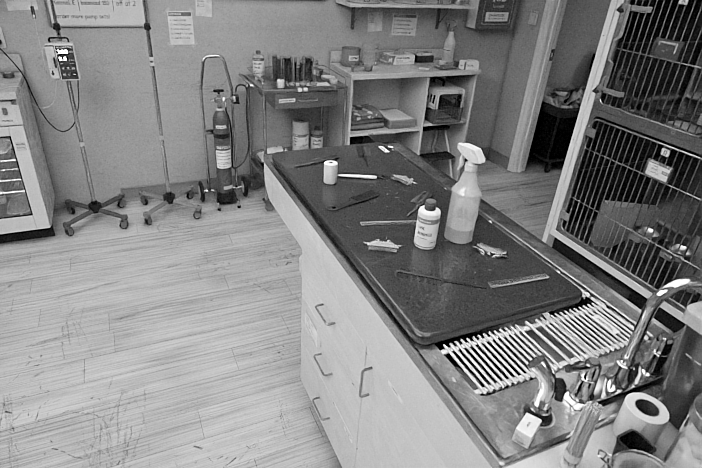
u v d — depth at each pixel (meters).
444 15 3.828
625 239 2.879
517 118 4.367
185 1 3.170
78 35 3.029
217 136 3.374
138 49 3.193
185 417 2.033
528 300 1.253
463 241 1.467
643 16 2.539
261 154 3.683
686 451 0.795
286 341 2.450
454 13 3.953
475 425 0.946
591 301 1.345
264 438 1.969
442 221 1.589
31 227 2.988
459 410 0.976
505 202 3.959
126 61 3.198
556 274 1.362
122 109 3.322
